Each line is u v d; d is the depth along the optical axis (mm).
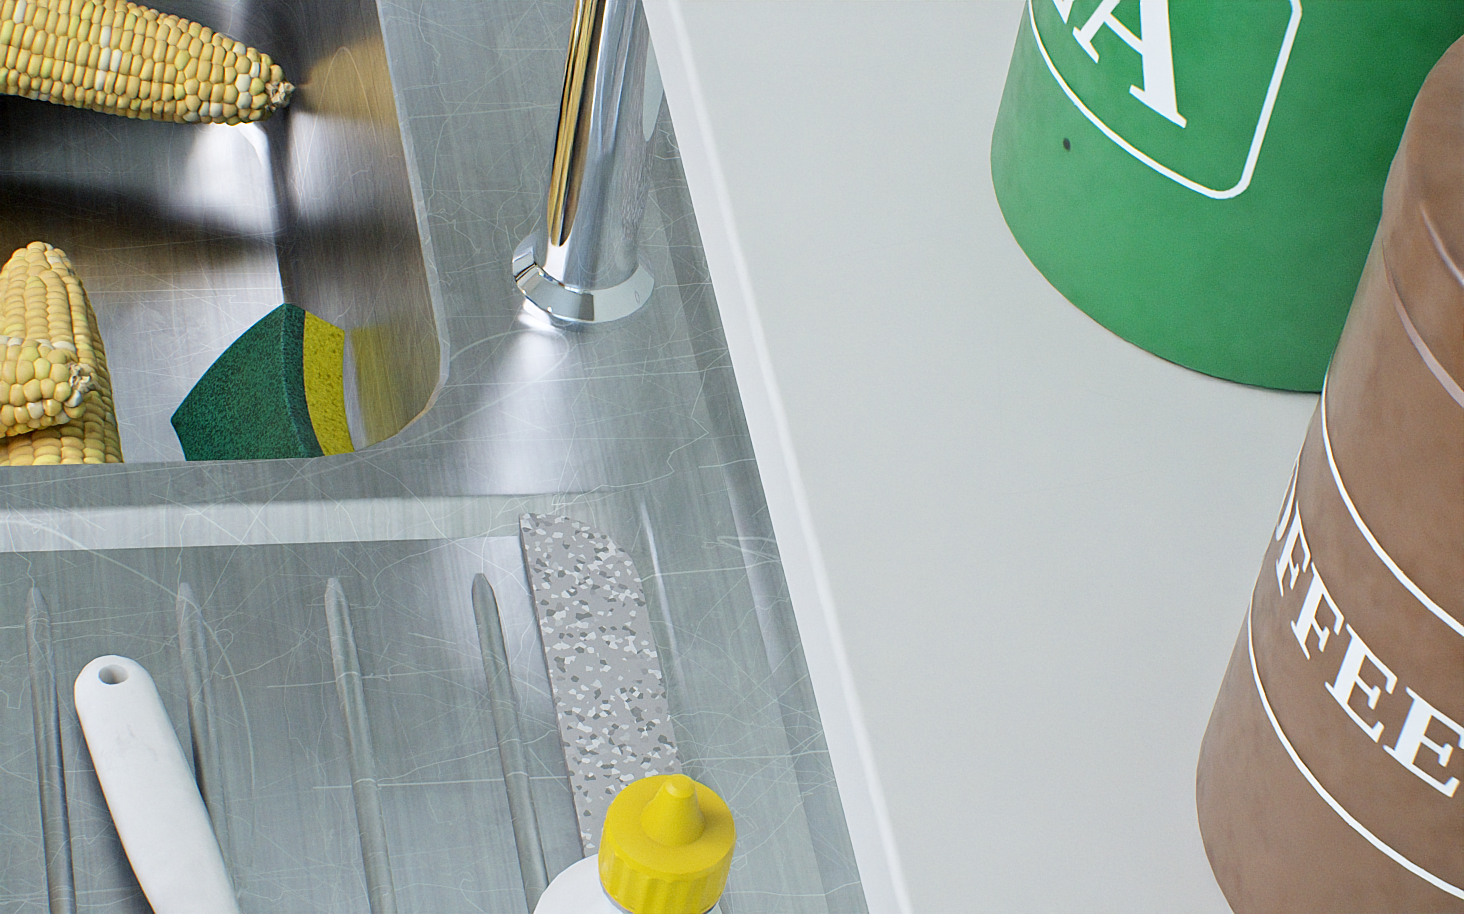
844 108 776
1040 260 748
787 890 1226
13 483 1292
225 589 1283
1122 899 654
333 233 1550
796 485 707
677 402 1359
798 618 706
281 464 1314
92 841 1209
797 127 770
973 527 706
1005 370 733
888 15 796
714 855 960
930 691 679
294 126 1634
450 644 1281
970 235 756
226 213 1643
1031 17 738
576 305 1371
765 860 1232
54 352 1469
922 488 710
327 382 1505
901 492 709
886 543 700
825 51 786
